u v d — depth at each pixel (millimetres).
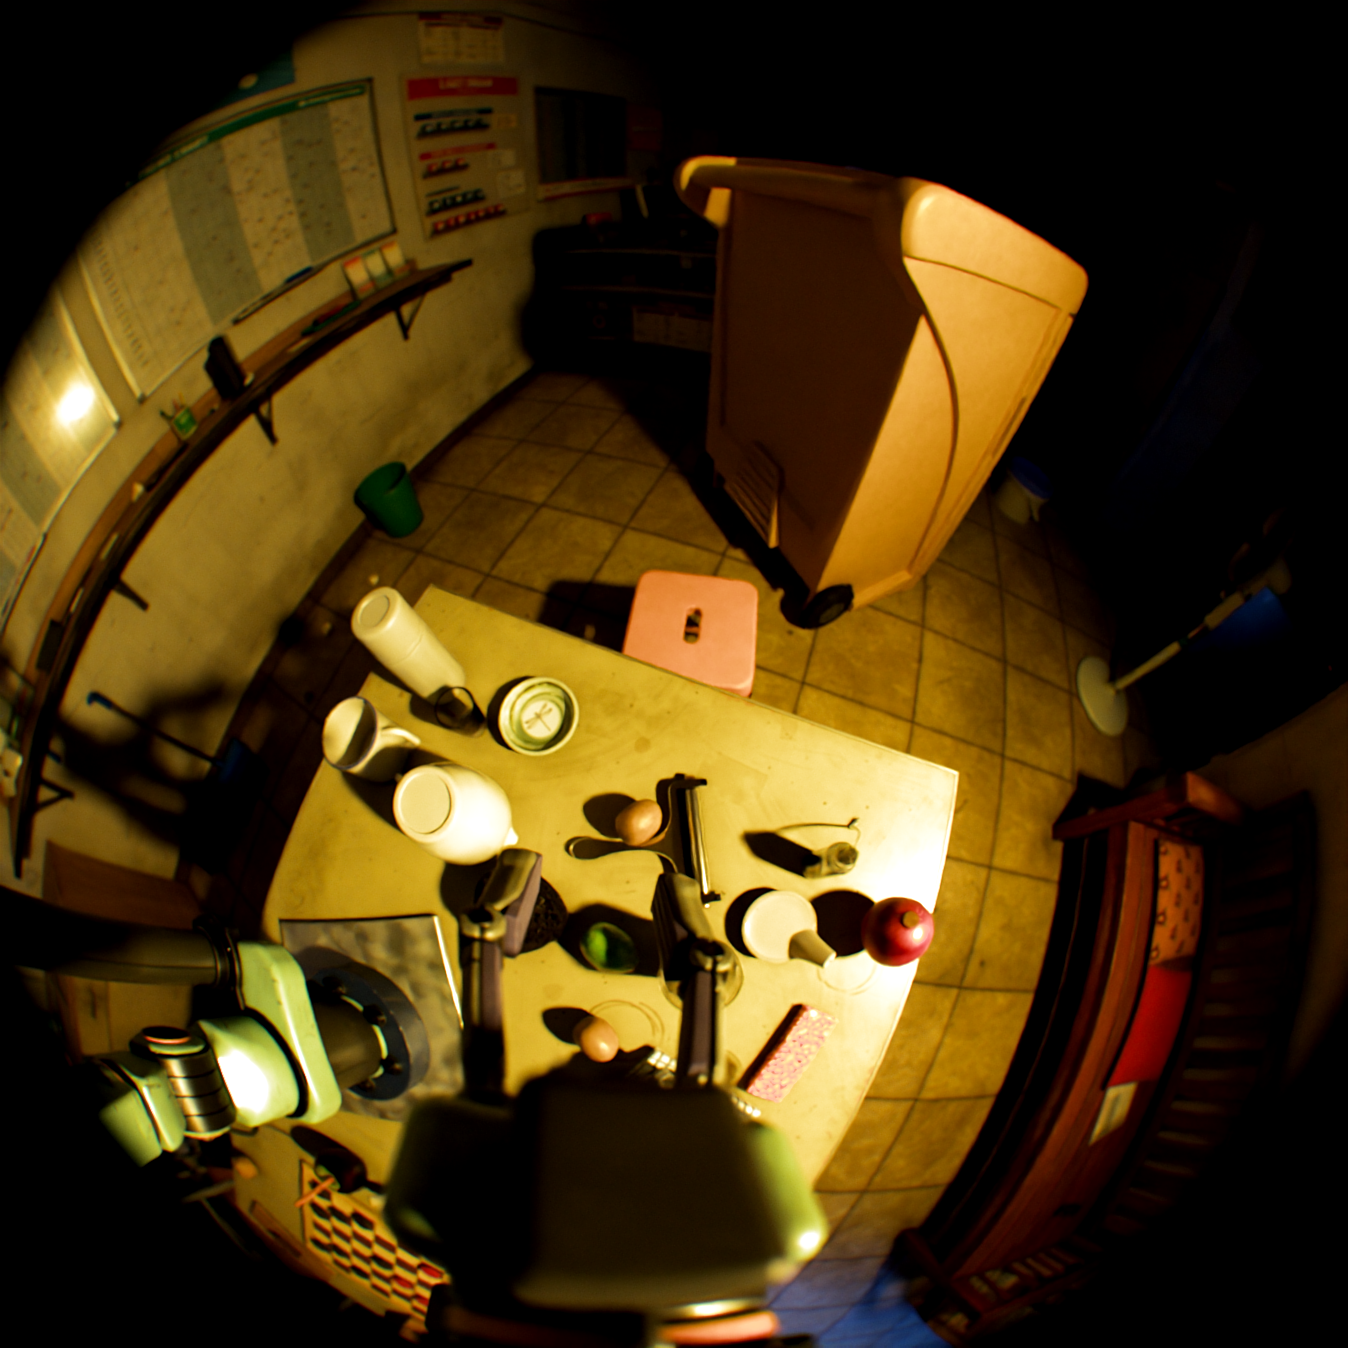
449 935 372
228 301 450
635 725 500
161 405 427
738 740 496
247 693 1150
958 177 1749
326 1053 179
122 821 509
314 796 425
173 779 789
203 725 942
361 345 1095
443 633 546
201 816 835
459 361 1650
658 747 489
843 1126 276
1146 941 589
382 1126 223
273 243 450
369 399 1284
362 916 365
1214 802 540
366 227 729
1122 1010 503
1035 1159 320
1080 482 1849
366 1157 182
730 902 412
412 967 339
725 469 1478
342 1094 227
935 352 593
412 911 379
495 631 551
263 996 161
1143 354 1065
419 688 446
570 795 458
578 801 456
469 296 1451
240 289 462
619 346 2269
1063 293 447
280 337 732
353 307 854
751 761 485
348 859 395
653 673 531
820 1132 274
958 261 384
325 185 435
